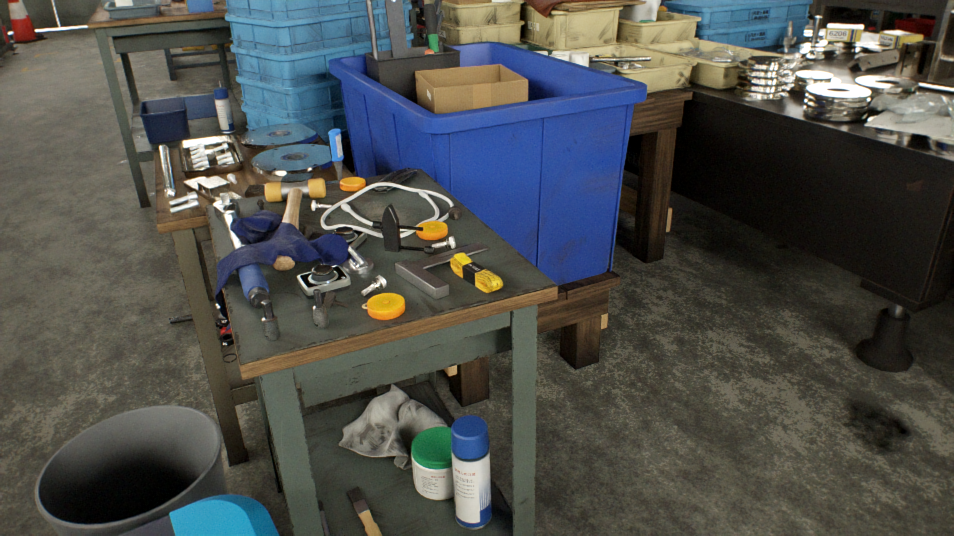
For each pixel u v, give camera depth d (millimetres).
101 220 3018
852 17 6514
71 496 1208
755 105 2053
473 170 1502
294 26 2165
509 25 2618
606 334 2073
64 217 3064
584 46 2559
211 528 820
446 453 1264
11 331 2187
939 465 1539
